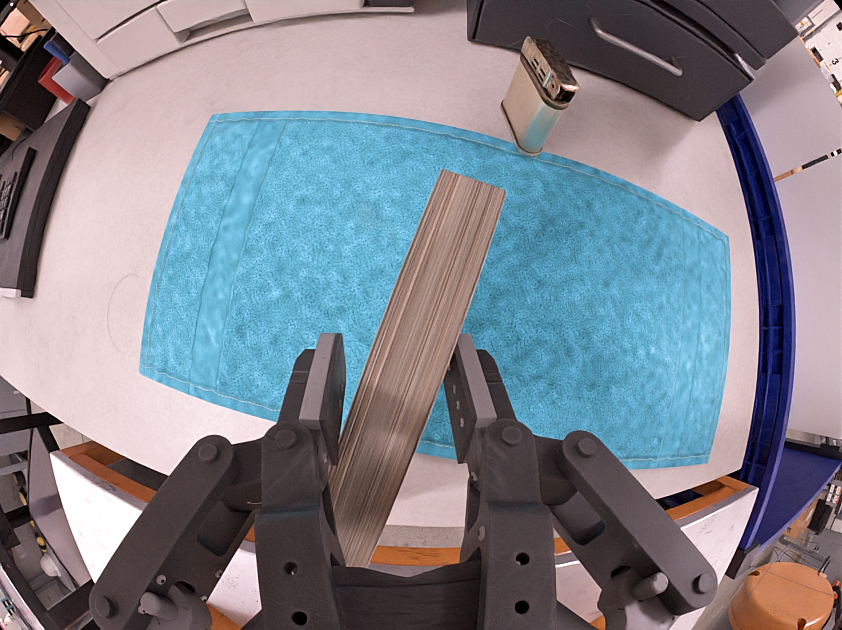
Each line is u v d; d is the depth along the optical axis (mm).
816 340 175
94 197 194
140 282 194
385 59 215
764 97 190
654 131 225
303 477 57
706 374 208
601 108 223
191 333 190
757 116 221
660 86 200
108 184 196
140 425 186
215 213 196
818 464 296
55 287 186
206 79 207
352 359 195
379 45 216
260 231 197
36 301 182
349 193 201
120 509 160
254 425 193
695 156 228
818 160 1111
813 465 309
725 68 131
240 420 193
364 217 201
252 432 192
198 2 141
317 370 85
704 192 225
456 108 214
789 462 397
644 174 220
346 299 197
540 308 203
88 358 186
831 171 112
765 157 231
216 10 161
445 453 194
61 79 126
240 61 210
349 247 199
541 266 204
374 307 198
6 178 133
